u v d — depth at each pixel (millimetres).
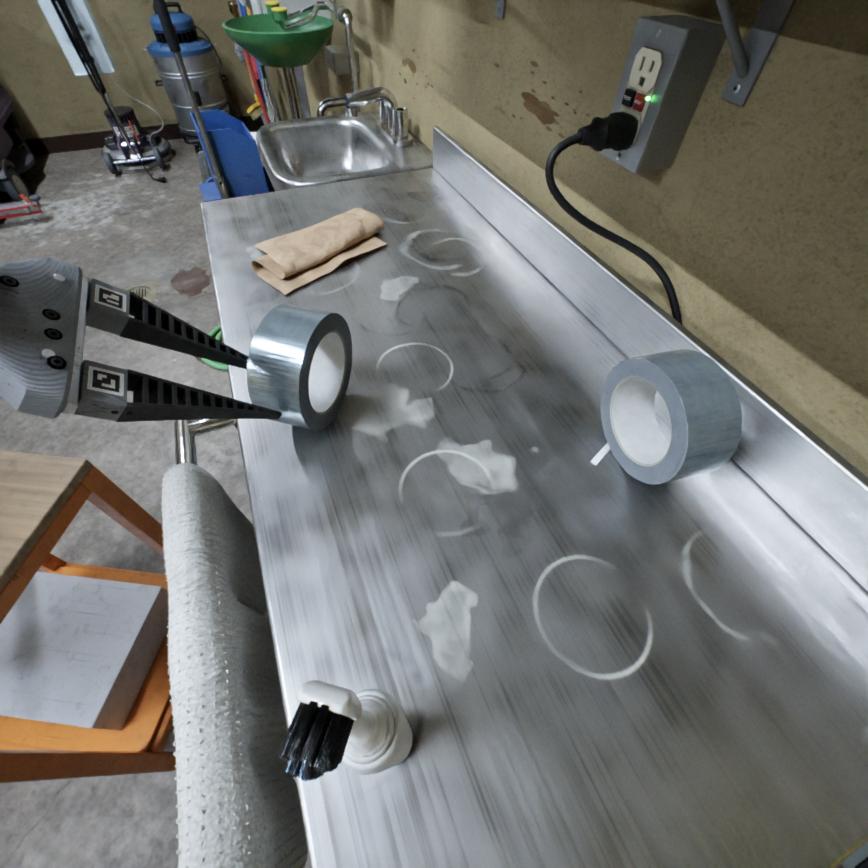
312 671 293
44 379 225
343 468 397
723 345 442
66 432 1507
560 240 547
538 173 633
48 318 242
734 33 318
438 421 434
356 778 258
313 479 389
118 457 1444
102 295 284
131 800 901
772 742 272
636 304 462
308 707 80
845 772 263
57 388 228
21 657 846
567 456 409
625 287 470
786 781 260
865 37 283
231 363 355
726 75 365
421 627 312
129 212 2537
